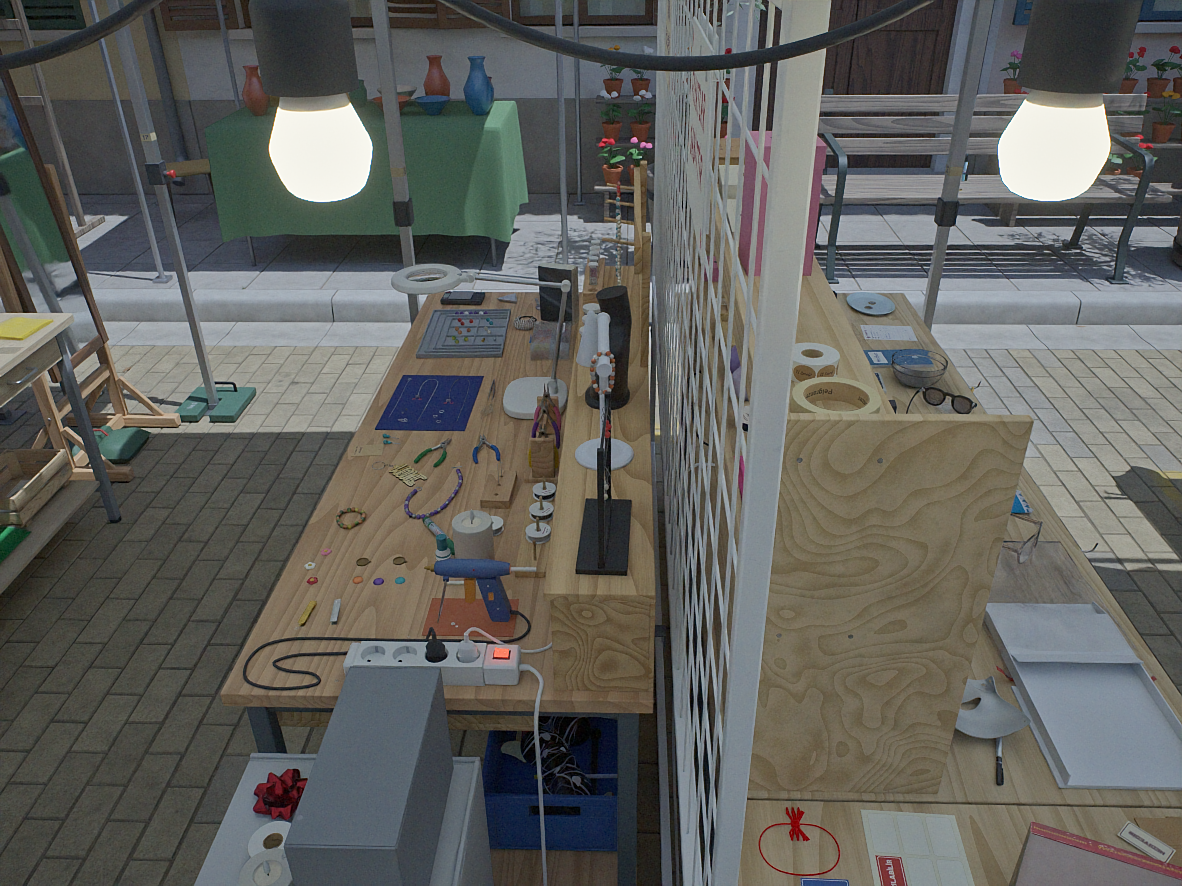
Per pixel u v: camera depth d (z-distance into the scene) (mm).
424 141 4740
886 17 377
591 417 1880
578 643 1452
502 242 5491
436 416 2305
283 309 4763
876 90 6121
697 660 1059
